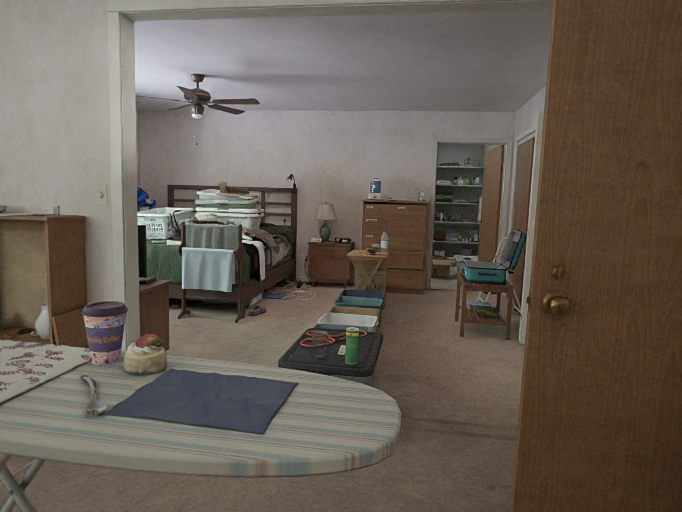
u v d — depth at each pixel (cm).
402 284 623.6
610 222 124.8
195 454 63.0
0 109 271.6
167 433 68.2
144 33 361.9
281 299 566.9
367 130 654.2
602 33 119.8
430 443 240.3
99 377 87.8
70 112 265.0
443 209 935.3
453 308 549.3
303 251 688.4
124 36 257.7
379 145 654.1
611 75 120.7
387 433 70.5
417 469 216.5
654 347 126.7
